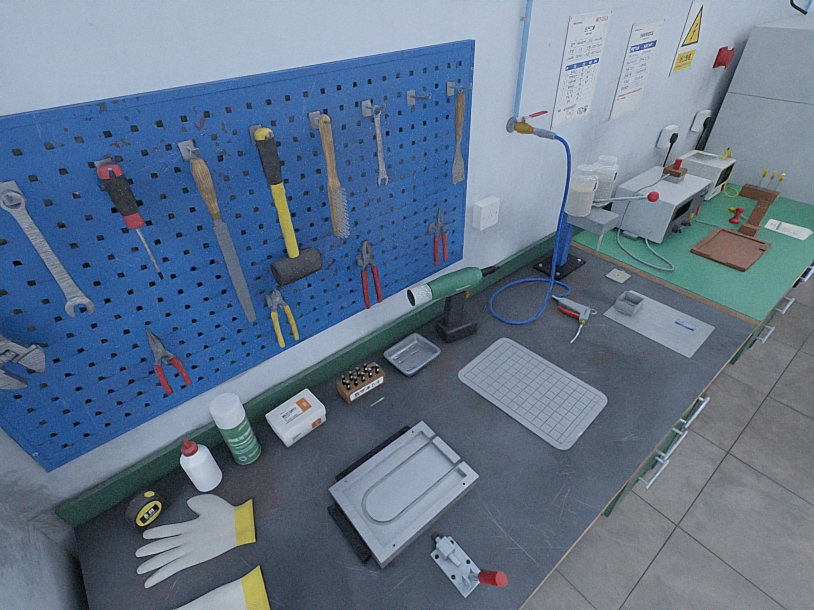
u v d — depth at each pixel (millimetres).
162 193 737
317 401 1110
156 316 833
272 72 767
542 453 1041
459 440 1076
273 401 1140
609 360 1274
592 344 1329
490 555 866
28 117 585
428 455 1029
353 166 961
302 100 817
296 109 817
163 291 818
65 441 834
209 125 734
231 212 831
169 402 943
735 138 2160
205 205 793
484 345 1339
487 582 727
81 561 879
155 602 818
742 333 1348
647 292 1525
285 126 819
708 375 1218
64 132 617
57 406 792
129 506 903
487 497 960
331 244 1025
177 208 764
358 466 1009
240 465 1039
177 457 1021
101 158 659
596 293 1529
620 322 1400
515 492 967
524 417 1120
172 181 738
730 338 1332
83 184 660
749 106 2065
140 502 905
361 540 879
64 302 719
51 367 754
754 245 1729
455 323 1335
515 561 856
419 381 1231
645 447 1046
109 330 788
